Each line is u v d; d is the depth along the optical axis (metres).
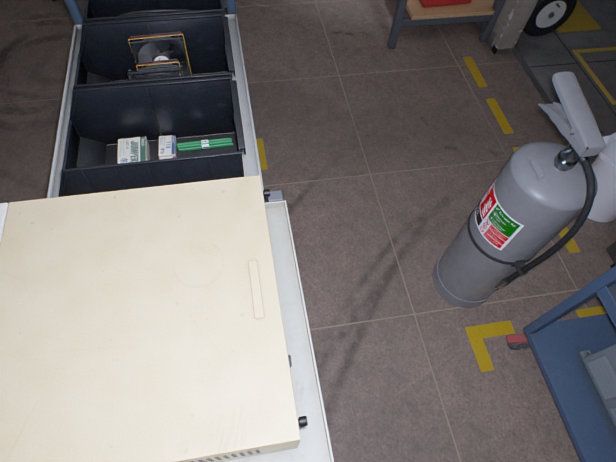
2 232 0.574
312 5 2.321
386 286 1.495
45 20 2.178
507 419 1.287
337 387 1.317
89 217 0.589
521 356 1.386
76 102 0.874
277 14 2.269
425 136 1.861
